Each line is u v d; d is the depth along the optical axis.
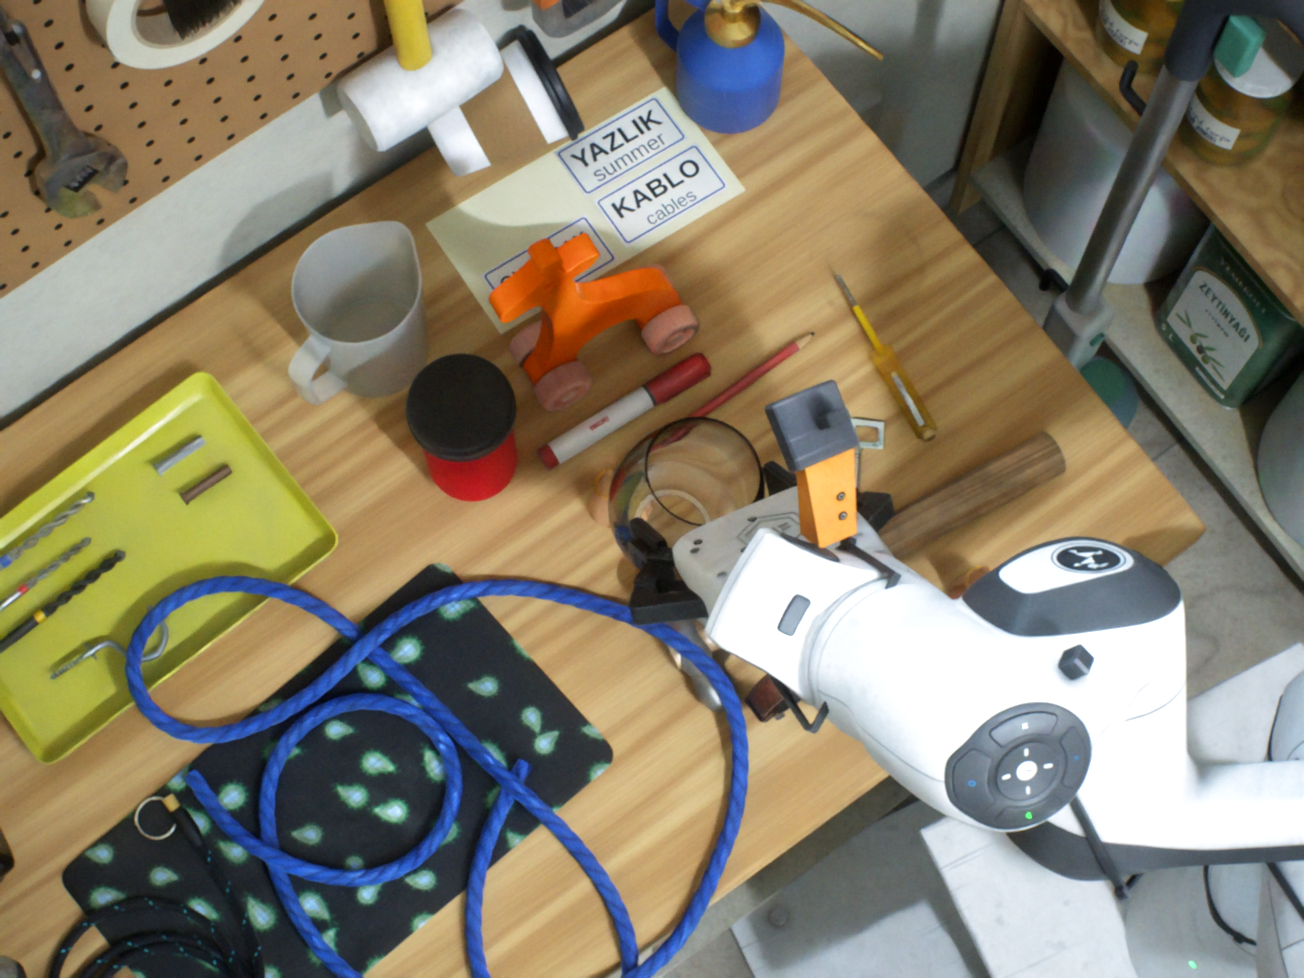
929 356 1.562
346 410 1.548
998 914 1.599
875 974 2.270
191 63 1.301
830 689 1.096
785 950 2.278
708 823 1.454
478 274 1.580
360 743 1.469
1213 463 2.357
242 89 1.364
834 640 1.094
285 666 1.487
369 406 1.549
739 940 2.282
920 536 1.496
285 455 1.537
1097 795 1.085
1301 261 2.005
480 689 1.481
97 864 1.440
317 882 1.438
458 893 1.436
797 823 1.454
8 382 1.524
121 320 1.560
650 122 1.619
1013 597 1.058
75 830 1.449
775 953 2.277
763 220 1.596
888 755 1.046
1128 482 1.531
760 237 1.591
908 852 2.312
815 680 1.107
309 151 1.535
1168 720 1.081
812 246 1.589
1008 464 1.509
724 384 1.554
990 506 1.507
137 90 1.287
